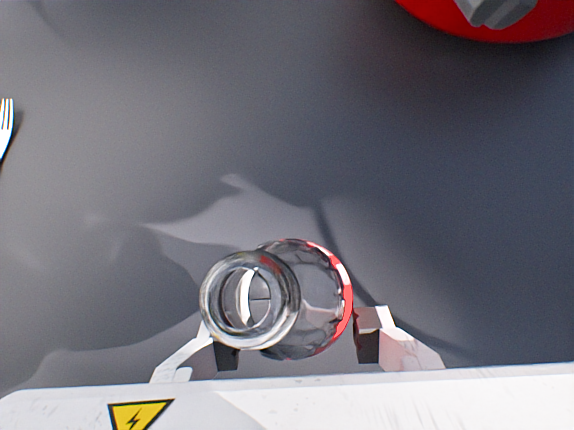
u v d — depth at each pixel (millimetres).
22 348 329
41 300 336
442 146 336
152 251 338
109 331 325
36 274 342
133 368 317
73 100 378
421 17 330
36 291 338
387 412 110
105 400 121
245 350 313
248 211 338
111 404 119
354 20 371
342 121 349
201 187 347
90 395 123
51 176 362
